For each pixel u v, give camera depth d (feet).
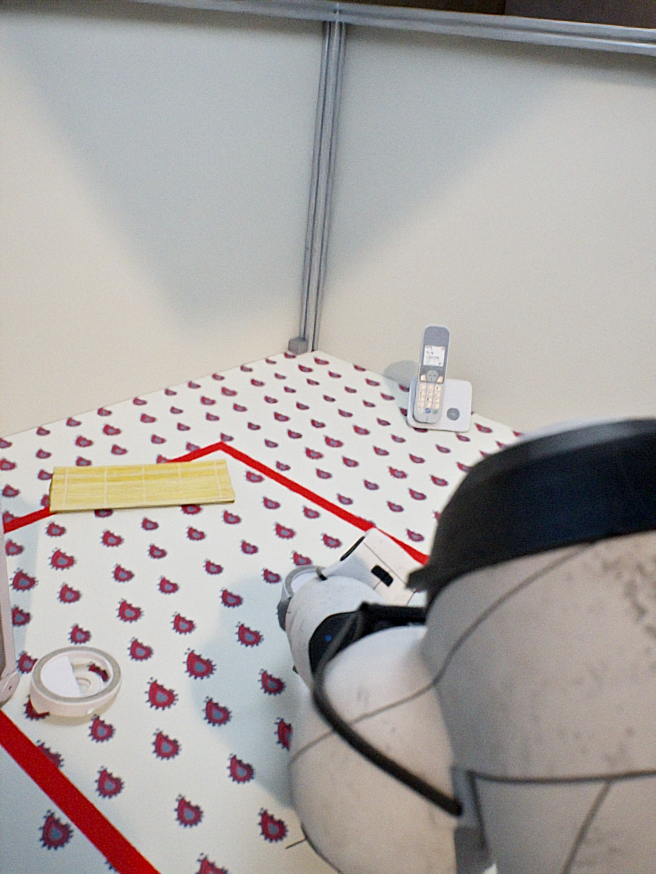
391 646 1.096
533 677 0.806
